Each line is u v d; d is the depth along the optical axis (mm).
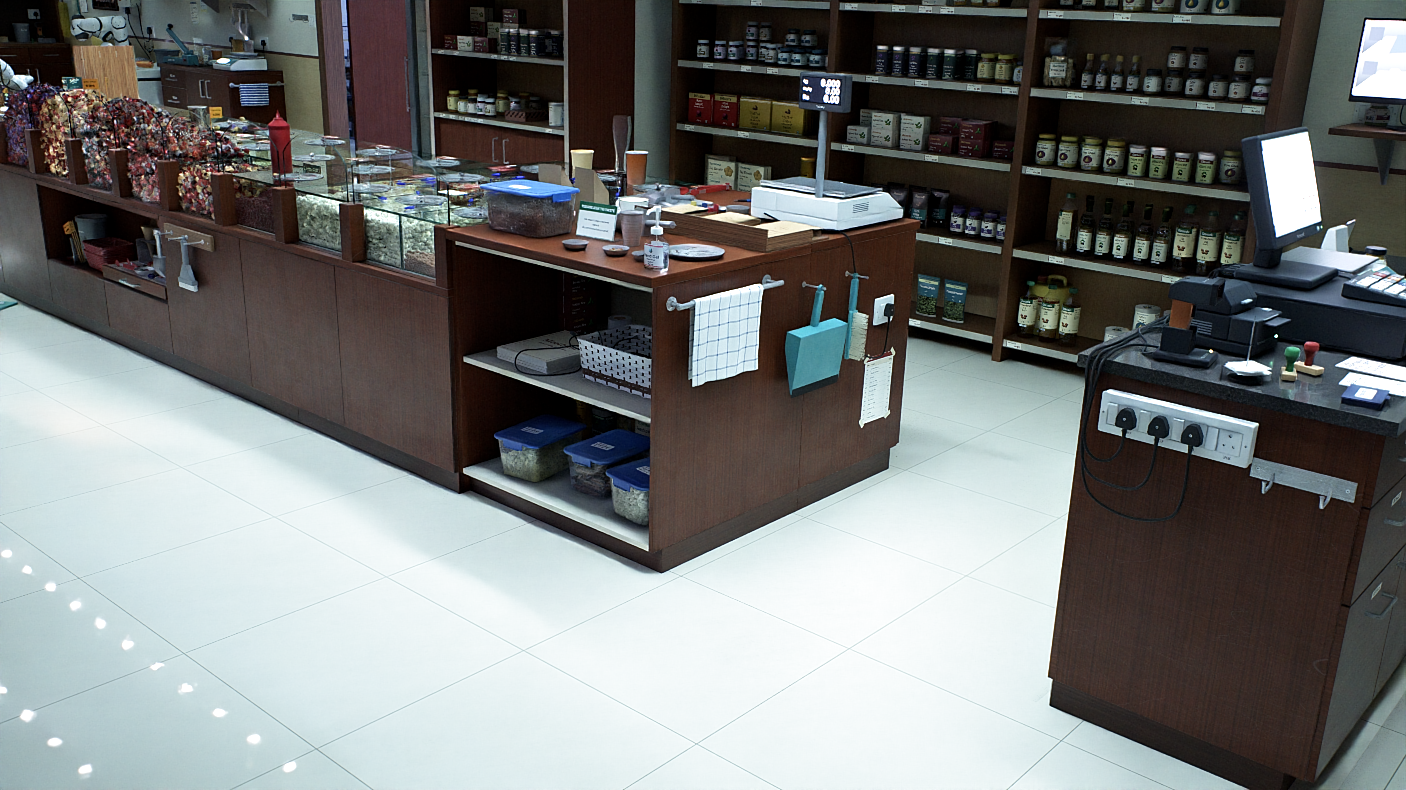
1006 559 3857
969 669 3223
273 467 4399
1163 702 2853
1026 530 4071
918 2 6152
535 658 3211
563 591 3567
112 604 3423
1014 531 4060
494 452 4270
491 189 3870
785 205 4139
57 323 6081
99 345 5750
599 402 3673
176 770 2725
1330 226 5146
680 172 7075
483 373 4152
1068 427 5057
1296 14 4766
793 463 4084
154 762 2750
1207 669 2765
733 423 3789
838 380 4173
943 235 6001
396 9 9998
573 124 6661
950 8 5697
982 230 5912
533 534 3928
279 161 4887
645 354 4016
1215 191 5094
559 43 6885
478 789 2688
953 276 6353
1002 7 5547
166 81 10387
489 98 7163
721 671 3176
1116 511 2786
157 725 2884
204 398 5085
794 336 3810
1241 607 2683
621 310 4505
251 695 3012
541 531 3952
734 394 3760
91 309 5844
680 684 3112
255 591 3516
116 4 11629
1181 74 5282
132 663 3137
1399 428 2401
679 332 3503
